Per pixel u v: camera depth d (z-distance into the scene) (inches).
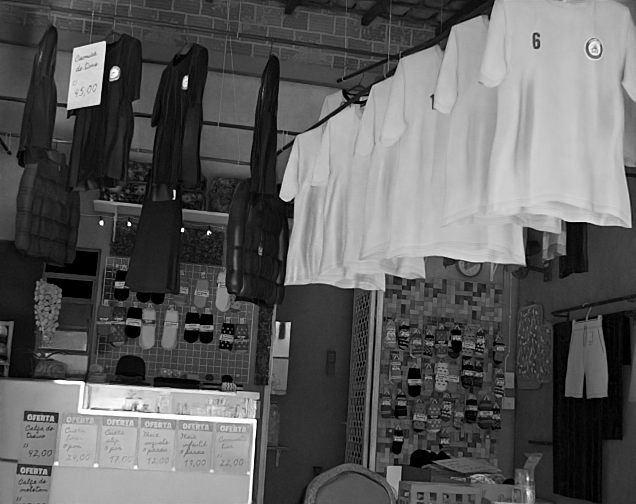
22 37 260.98
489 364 279.61
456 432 274.38
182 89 169.74
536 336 265.89
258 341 265.83
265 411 263.11
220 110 273.11
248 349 264.89
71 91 170.72
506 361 281.12
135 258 216.15
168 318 256.84
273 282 209.91
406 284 277.58
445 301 279.45
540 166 104.04
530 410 269.00
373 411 269.72
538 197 103.33
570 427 240.50
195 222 266.81
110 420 208.38
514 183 103.66
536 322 266.57
